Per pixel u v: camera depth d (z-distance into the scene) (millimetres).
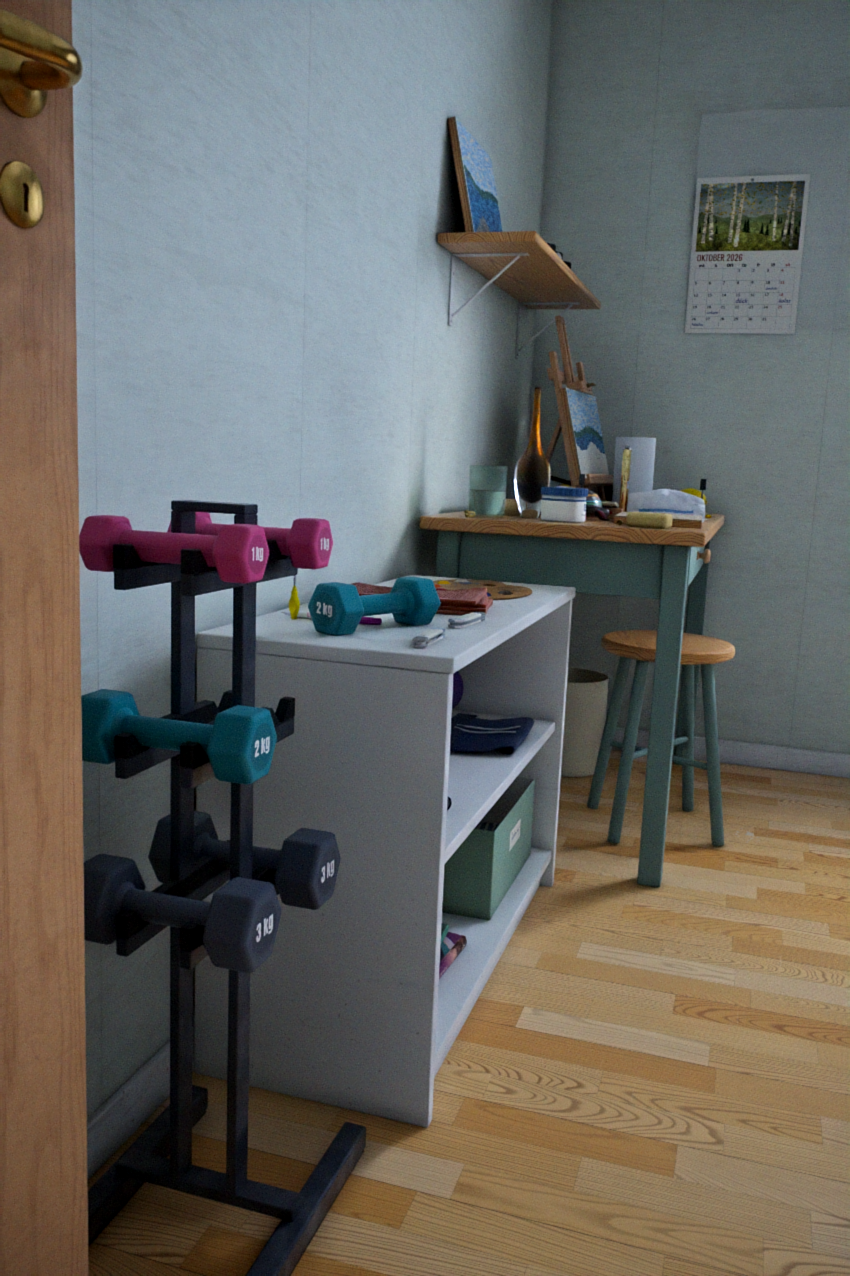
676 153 2926
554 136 3016
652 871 2157
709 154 2901
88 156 1069
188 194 1253
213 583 965
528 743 1906
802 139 2827
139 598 1231
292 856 1123
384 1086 1354
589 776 2926
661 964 1823
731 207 2899
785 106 2827
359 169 1741
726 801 2756
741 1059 1537
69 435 776
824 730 3036
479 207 2248
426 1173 1259
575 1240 1161
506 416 2876
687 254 2956
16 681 751
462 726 1924
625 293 3021
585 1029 1600
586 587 2125
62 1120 850
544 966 1796
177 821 1087
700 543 2002
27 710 764
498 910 1824
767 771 3056
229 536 928
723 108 2873
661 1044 1567
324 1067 1377
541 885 2144
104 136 1090
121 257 1137
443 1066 1484
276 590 1584
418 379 2131
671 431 3040
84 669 1141
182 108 1224
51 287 744
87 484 1116
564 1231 1174
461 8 2177
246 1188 1148
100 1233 1140
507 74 2565
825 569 2970
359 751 1294
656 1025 1621
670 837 2463
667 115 2918
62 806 811
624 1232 1176
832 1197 1250
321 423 1687
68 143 745
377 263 1857
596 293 3046
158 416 1234
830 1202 1241
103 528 965
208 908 1010
